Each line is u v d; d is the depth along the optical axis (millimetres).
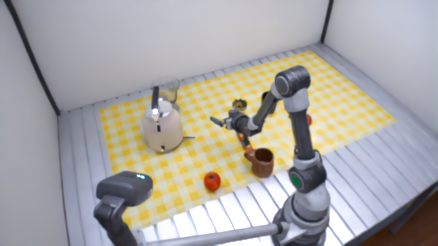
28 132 885
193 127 1291
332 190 1049
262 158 1129
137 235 508
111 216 386
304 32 1707
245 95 1449
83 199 1035
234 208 1004
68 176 1108
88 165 1148
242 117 987
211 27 1420
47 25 1086
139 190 423
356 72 1582
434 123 1228
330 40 1747
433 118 1227
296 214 780
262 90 1476
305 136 684
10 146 702
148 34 1307
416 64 1237
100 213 387
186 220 975
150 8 1233
